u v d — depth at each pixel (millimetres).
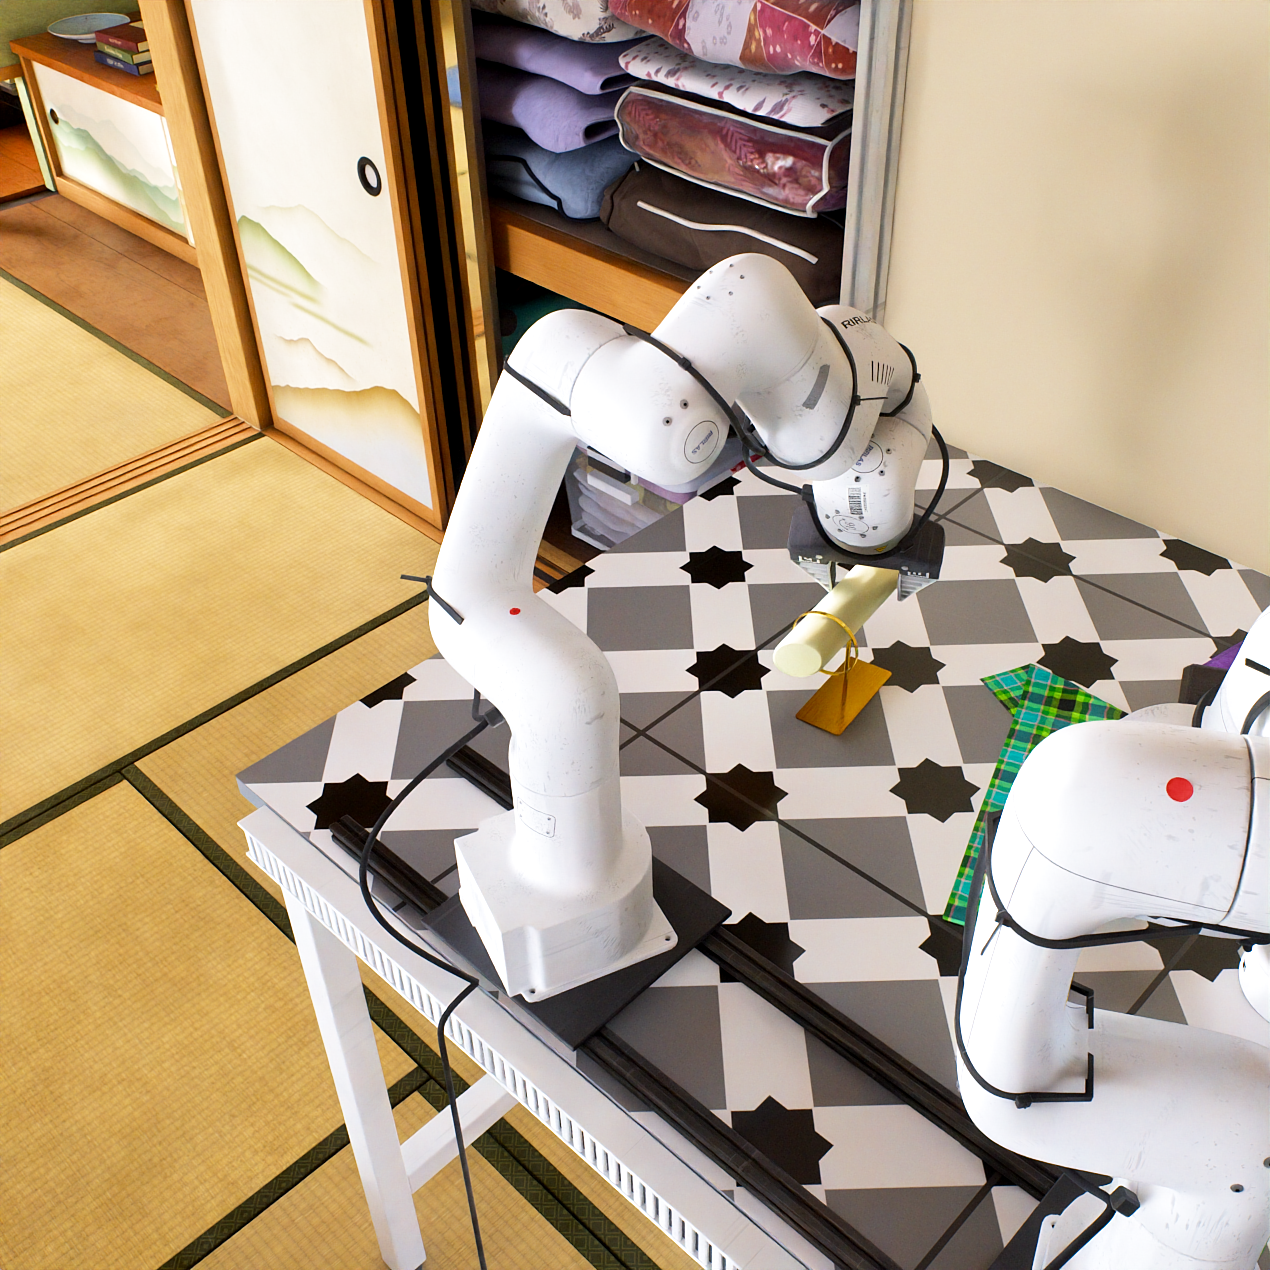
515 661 950
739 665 1408
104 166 4629
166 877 2424
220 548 3202
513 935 1026
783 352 898
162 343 4013
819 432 967
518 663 948
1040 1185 944
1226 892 554
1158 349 1471
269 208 3124
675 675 1398
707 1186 973
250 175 3117
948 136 1529
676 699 1369
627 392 879
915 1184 968
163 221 4501
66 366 3918
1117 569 1520
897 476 1049
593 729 955
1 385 3839
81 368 3906
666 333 883
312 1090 2087
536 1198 1944
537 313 3041
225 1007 2208
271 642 2928
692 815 1247
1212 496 1507
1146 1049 689
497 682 961
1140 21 1326
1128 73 1357
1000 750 1303
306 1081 2100
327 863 1216
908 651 1419
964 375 1664
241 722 2734
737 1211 958
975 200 1542
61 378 3863
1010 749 1302
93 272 4409
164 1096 2085
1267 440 1433
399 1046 2154
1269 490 1457
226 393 3772
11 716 2763
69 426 3654
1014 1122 684
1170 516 1555
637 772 1291
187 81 3071
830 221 2325
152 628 2974
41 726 2738
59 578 3124
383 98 2624
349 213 2896
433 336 2974
